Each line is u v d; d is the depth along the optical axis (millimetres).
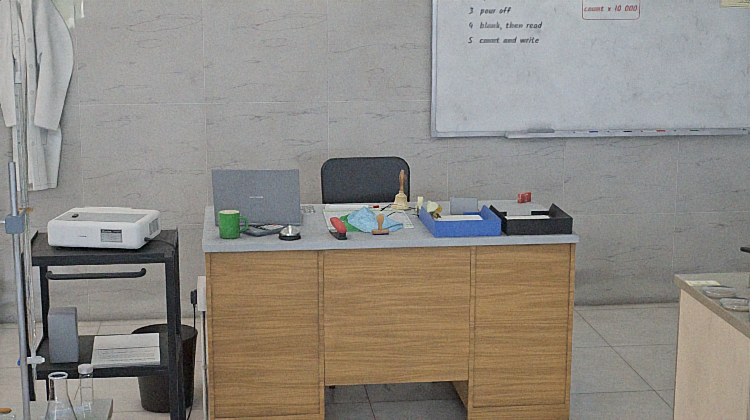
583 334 5903
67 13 5804
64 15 5804
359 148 6098
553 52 6098
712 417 3402
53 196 5968
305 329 4560
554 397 4732
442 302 4595
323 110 6039
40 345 4035
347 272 4529
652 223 6357
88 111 5906
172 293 3757
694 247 6411
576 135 6124
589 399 5033
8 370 5372
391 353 4612
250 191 4653
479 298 4616
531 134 6096
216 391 4567
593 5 6075
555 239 4577
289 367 4582
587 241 6335
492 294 4618
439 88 6067
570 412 4889
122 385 5189
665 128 6245
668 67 6183
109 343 4029
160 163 5997
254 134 6023
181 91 5939
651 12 6116
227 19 5897
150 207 6034
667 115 6232
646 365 5454
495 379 4688
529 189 6243
